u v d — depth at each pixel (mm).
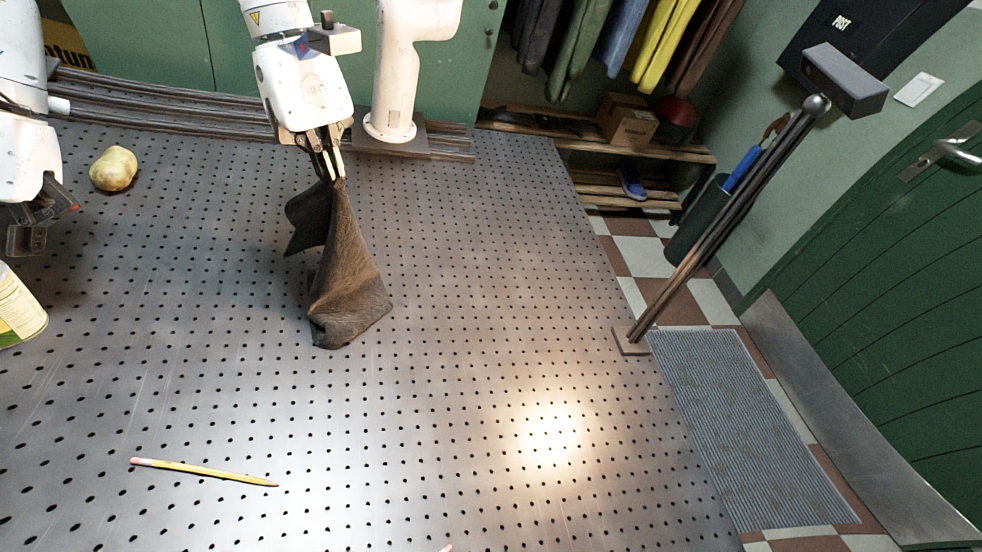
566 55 1820
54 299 745
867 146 1935
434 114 1883
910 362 1790
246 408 701
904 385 1807
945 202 1724
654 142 2563
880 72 1877
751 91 2451
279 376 745
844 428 1983
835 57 593
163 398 683
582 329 959
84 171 920
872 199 1903
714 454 1918
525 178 1259
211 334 763
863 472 1930
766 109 2365
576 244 1131
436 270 969
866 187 1926
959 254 1691
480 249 1040
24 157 626
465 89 1832
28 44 629
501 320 924
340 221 715
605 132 2474
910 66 1848
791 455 2006
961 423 1700
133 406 668
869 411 1903
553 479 742
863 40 1830
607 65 1948
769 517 1798
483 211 1128
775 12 2342
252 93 1693
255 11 571
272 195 996
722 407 2085
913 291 1782
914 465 1800
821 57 601
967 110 1711
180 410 678
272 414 705
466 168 1225
